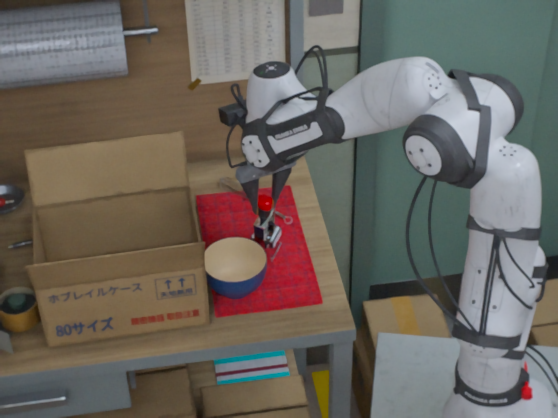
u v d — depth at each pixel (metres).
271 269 2.279
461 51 2.542
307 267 2.282
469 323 1.742
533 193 1.658
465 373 1.934
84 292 2.049
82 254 2.302
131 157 2.203
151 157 2.210
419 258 2.969
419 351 2.190
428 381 2.131
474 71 2.586
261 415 2.644
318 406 3.013
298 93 1.920
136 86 2.398
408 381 2.132
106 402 2.180
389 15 2.445
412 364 2.165
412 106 1.695
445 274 3.028
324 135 1.804
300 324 2.164
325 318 2.176
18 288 2.186
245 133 1.934
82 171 2.195
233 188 2.488
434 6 2.449
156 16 2.292
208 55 2.374
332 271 2.277
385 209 2.830
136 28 2.183
